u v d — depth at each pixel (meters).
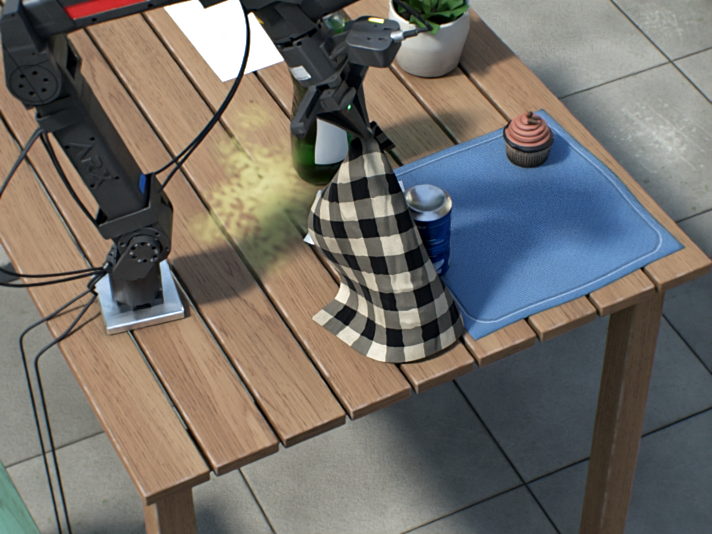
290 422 1.944
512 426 2.893
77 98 1.828
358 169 1.899
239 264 2.117
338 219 1.952
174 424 1.942
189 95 2.339
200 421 1.945
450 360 2.007
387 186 1.900
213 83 2.356
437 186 2.210
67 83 1.805
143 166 2.241
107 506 2.783
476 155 2.250
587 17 3.665
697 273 2.116
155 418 1.949
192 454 1.913
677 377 2.966
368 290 1.996
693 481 2.812
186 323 2.049
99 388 1.980
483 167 2.235
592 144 2.266
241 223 2.166
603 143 3.385
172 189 2.210
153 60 2.391
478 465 2.838
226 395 1.972
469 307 2.063
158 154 2.257
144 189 1.949
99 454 2.856
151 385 1.982
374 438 2.878
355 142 1.885
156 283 2.035
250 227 2.161
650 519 2.760
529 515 2.767
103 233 1.952
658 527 2.749
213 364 2.004
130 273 1.989
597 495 2.481
